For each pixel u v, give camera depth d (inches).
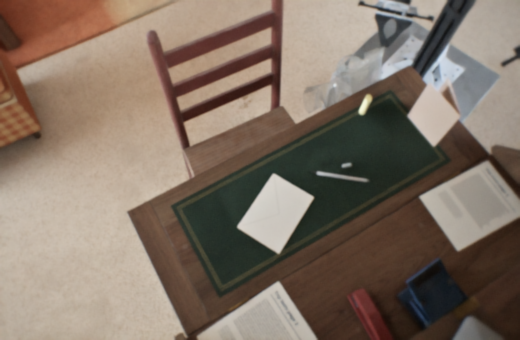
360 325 36.31
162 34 87.20
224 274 37.98
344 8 90.17
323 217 40.15
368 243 39.18
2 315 65.08
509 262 38.52
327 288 37.54
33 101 80.60
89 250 69.17
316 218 40.11
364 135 43.72
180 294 37.29
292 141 43.42
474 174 41.97
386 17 39.76
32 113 72.62
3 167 75.07
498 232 39.64
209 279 37.82
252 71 83.55
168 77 45.99
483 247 39.07
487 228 39.76
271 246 38.96
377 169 42.17
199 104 52.31
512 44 86.45
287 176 41.84
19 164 75.31
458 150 43.07
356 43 86.42
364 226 39.83
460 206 40.62
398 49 62.58
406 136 43.68
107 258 68.66
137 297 66.23
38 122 73.83
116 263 68.34
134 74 83.17
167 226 39.79
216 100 53.12
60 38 86.34
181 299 37.12
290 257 38.63
